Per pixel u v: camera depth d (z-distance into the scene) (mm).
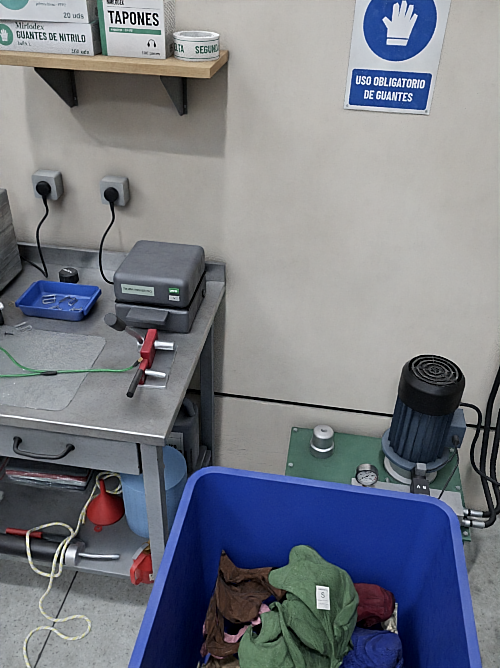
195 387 2124
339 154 1591
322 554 1481
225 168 1661
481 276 1721
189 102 1577
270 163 1634
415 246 1702
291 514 1427
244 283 1856
